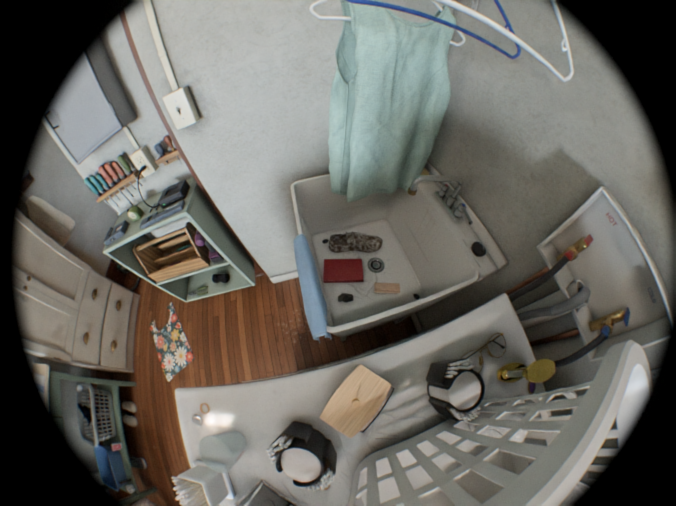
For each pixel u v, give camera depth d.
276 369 1.077
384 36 0.208
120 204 0.503
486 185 0.474
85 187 0.756
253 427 0.213
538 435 0.121
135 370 0.890
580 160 0.177
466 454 0.103
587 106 0.107
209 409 0.216
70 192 0.569
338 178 0.583
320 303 0.432
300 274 0.481
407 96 0.348
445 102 0.378
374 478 0.121
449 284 0.625
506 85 0.260
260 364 1.086
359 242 0.851
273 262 1.181
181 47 0.185
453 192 0.561
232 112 0.412
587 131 0.134
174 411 0.806
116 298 0.930
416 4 0.219
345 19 0.191
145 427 0.654
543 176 0.283
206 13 0.140
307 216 0.836
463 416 0.170
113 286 0.920
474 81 0.339
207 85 0.311
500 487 0.122
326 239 0.933
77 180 0.633
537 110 0.222
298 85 0.412
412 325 1.245
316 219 0.873
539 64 0.148
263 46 0.281
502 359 0.264
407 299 0.788
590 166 0.159
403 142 0.469
